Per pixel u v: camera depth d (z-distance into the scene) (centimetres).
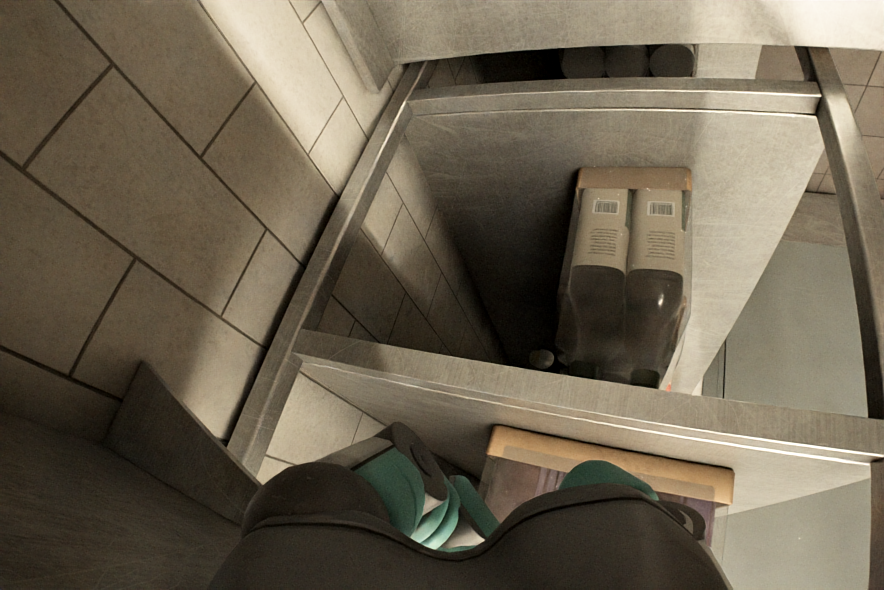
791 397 117.6
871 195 30.5
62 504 12.9
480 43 50.3
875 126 114.4
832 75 37.5
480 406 38.4
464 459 82.0
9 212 22.3
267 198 42.5
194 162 34.4
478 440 56.0
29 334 24.1
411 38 52.3
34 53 21.9
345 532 5.5
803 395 116.5
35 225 23.8
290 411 48.9
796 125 40.9
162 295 33.2
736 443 27.9
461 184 69.0
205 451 25.6
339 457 7.9
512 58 86.4
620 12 41.5
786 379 120.6
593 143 53.7
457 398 38.1
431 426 56.6
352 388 49.1
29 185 23.1
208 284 37.3
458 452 74.3
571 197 63.8
